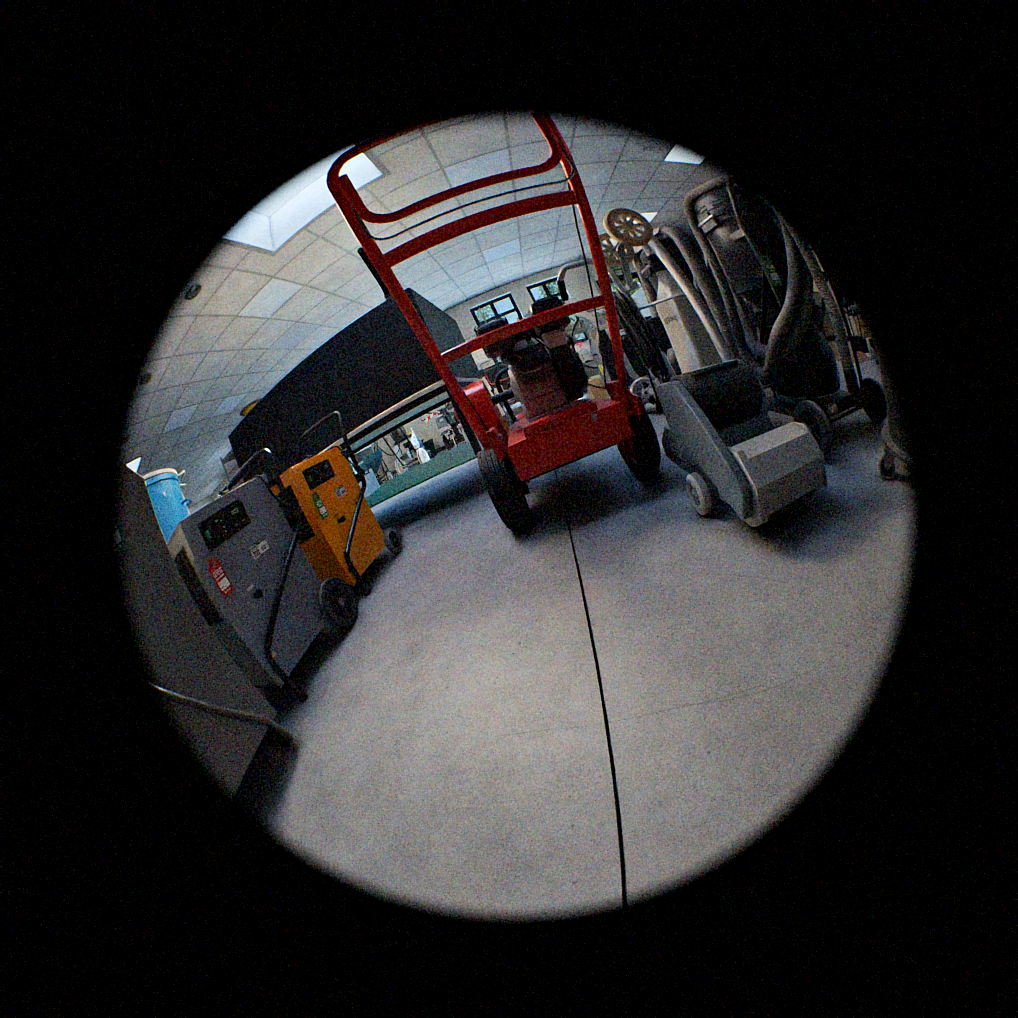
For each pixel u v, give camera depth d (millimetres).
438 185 1748
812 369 756
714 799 241
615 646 614
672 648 538
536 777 407
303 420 1898
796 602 444
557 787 376
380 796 423
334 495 1436
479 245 3490
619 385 1032
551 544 1134
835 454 724
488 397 1278
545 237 3811
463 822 349
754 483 567
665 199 2688
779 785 193
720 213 620
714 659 463
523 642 745
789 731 257
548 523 1300
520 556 1149
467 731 549
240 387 3519
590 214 543
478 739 522
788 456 555
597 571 879
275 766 509
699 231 822
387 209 1831
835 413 722
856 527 455
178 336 1329
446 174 1600
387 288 622
